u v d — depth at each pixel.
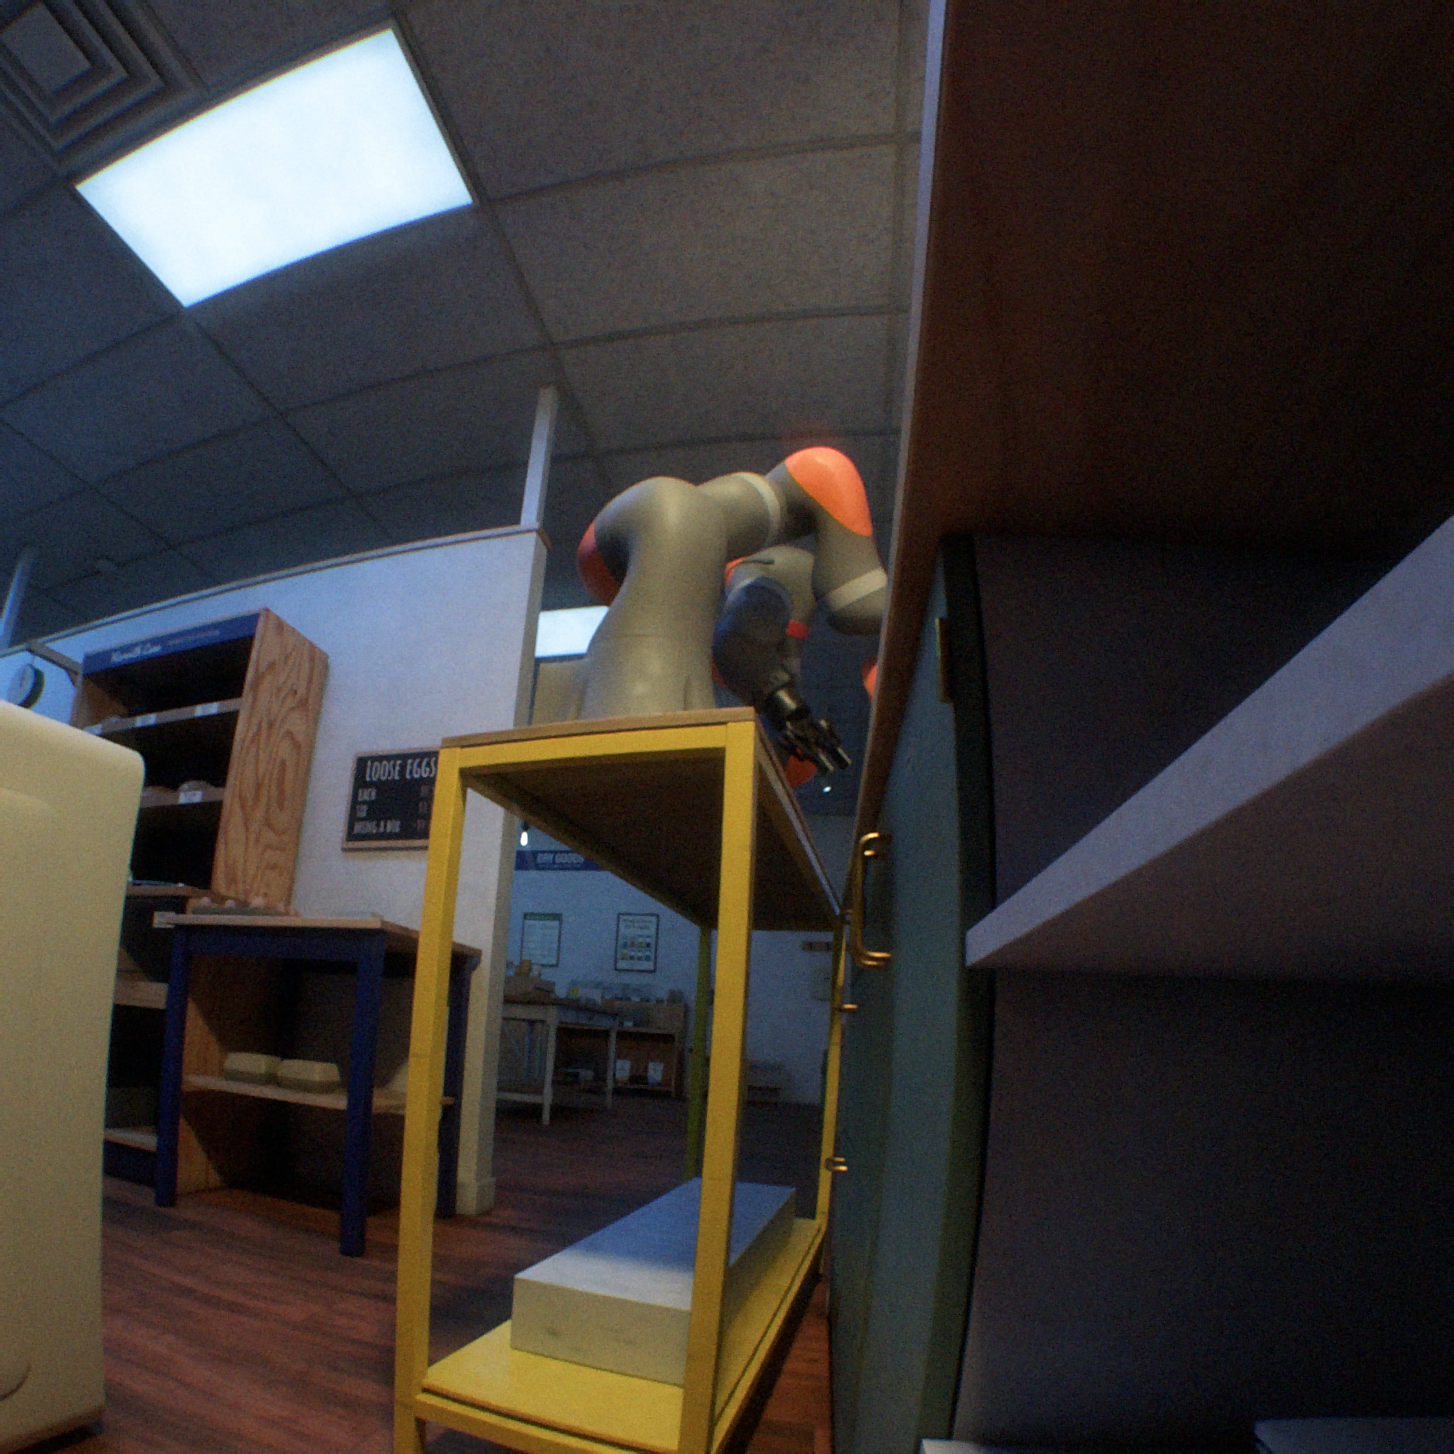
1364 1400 0.276
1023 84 0.150
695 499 0.914
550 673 0.972
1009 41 0.139
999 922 0.291
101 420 2.602
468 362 2.452
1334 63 0.119
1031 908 0.244
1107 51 0.135
